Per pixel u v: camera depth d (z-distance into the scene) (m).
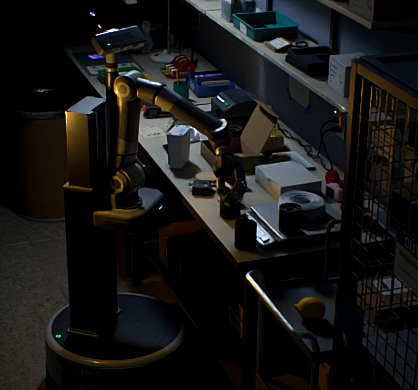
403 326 3.409
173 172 4.380
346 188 2.883
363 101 2.790
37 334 4.926
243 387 3.919
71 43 6.080
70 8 6.800
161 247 5.078
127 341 4.381
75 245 4.274
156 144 4.670
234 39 5.463
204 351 4.807
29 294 5.270
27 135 5.847
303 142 4.710
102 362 4.241
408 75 2.643
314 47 4.246
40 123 5.799
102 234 4.318
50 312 5.111
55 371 4.378
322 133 4.595
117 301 4.583
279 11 4.869
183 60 5.549
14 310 5.125
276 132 4.602
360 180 2.884
